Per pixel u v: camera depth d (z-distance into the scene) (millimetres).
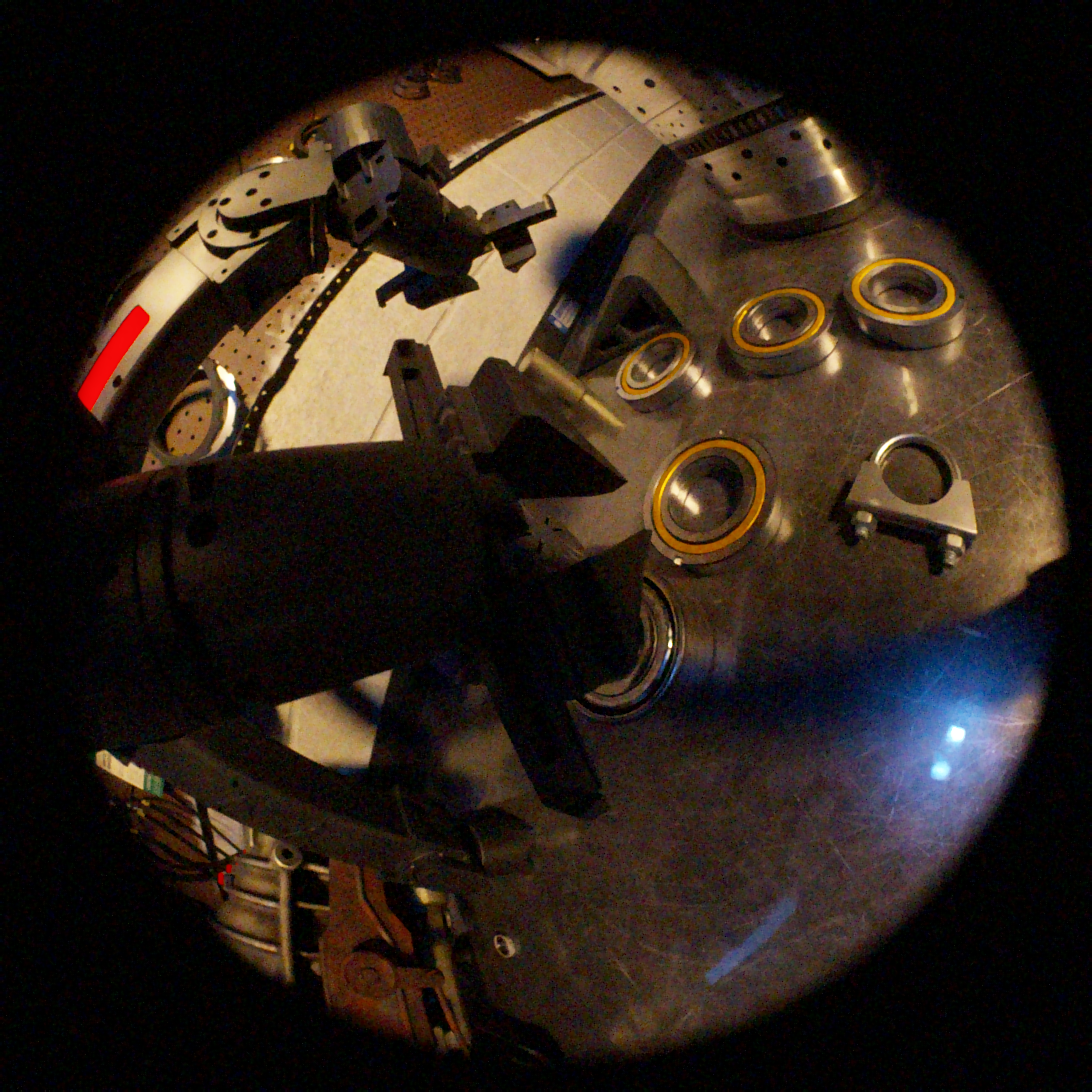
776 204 180
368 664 58
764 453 189
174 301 51
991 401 70
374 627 54
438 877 162
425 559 59
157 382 67
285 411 336
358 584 50
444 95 230
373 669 61
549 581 76
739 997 59
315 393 356
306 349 332
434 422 95
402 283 211
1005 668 54
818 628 150
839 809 100
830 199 136
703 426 264
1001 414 65
